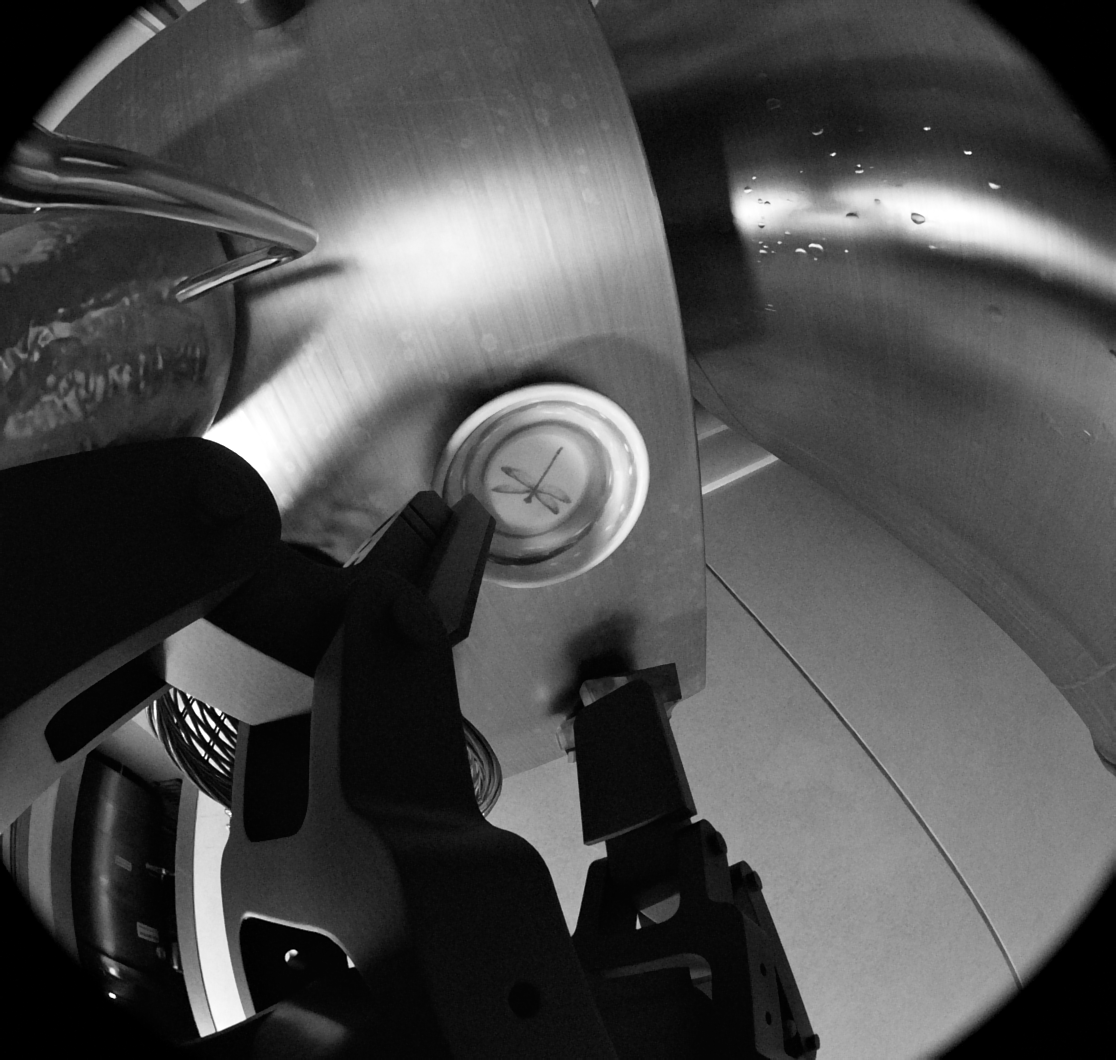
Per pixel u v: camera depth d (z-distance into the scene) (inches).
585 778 3.12
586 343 6.58
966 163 2.27
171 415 3.33
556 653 10.37
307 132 3.33
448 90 3.66
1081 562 3.24
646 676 10.46
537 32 3.29
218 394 4.22
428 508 2.50
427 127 3.95
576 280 5.96
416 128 3.91
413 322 5.54
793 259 7.54
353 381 5.67
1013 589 6.04
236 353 4.71
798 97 4.21
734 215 8.28
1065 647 4.23
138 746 34.14
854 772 13.58
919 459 7.59
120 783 30.61
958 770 10.71
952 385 5.36
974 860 6.66
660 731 3.07
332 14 2.00
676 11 4.69
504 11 2.89
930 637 16.83
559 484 7.43
